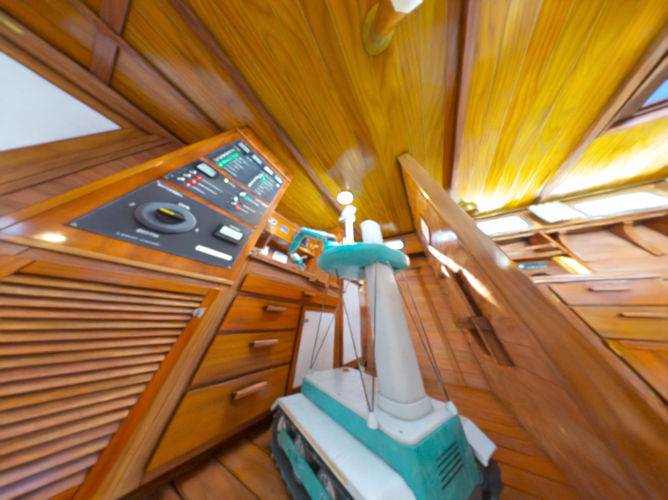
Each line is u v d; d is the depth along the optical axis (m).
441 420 0.394
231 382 0.508
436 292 1.637
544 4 0.627
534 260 1.329
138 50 0.806
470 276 0.616
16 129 0.657
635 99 0.899
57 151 0.720
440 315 1.486
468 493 0.326
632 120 0.963
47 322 0.299
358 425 0.396
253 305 0.657
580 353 0.297
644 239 1.189
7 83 0.673
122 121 0.955
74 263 0.349
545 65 0.766
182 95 0.948
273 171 1.118
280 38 0.743
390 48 0.749
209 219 0.632
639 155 1.098
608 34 0.678
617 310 0.782
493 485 0.369
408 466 0.299
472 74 0.807
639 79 0.764
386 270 0.722
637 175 1.225
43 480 0.255
